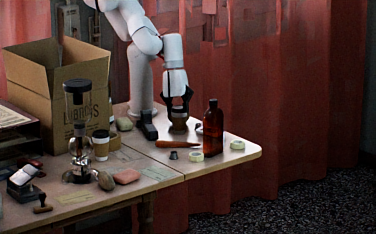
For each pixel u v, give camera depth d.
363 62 5.394
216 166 3.709
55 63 4.087
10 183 3.459
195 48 4.944
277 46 4.905
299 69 5.171
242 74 4.965
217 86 4.749
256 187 5.194
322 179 5.467
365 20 5.315
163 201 4.760
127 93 4.736
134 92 4.167
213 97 4.770
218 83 4.744
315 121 5.268
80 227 4.740
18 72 3.850
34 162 3.608
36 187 3.483
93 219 4.777
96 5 4.023
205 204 4.996
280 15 4.870
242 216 5.041
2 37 4.077
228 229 4.904
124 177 3.531
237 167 5.107
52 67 4.081
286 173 5.324
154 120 4.156
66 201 3.402
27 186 3.385
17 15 4.053
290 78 5.158
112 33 4.564
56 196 3.443
